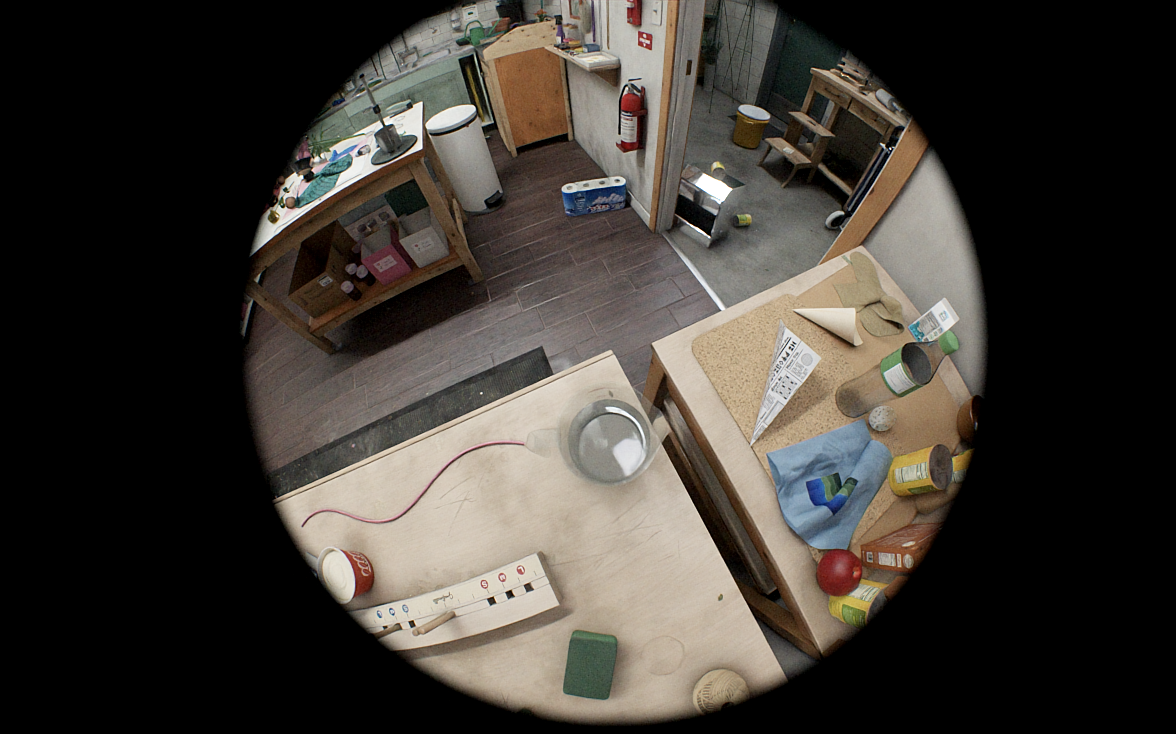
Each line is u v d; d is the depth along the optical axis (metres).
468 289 1.738
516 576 0.350
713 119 2.758
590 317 1.630
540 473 0.444
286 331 1.650
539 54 1.762
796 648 0.393
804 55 2.077
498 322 1.629
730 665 0.303
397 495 0.420
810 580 0.353
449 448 0.459
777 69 2.463
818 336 0.541
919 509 0.374
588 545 0.396
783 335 0.464
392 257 1.362
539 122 2.248
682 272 1.768
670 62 1.011
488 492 0.429
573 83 1.984
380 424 1.355
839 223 1.866
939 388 0.481
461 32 2.044
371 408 1.398
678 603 0.355
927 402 0.469
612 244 1.877
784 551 0.379
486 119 2.614
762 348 0.531
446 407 1.402
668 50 0.977
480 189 1.914
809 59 2.061
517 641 0.328
